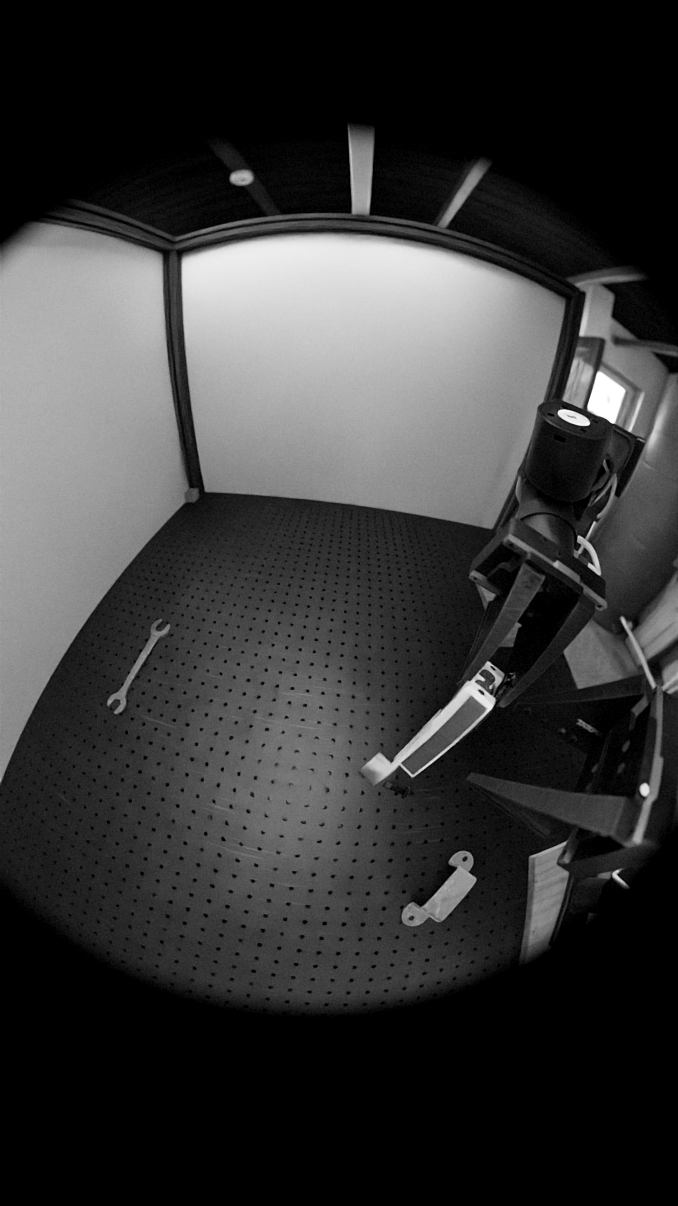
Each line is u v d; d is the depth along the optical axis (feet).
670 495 2.198
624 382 3.344
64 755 0.831
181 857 0.644
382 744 1.119
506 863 0.542
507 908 0.345
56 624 1.222
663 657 3.208
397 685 1.346
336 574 1.978
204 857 0.655
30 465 0.888
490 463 2.141
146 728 1.068
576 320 0.858
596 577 0.396
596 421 0.336
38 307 0.478
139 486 1.929
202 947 0.299
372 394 1.960
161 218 2.032
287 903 0.541
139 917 0.339
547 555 0.434
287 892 0.573
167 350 1.691
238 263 1.210
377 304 1.398
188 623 1.586
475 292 1.114
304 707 1.250
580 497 0.437
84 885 0.361
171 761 0.970
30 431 0.818
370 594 1.844
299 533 2.342
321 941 0.384
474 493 2.402
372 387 1.916
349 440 2.296
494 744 1.040
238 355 1.833
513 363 1.437
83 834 0.565
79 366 0.963
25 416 0.751
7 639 0.838
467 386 1.715
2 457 0.694
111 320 1.003
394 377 1.818
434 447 2.180
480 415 1.858
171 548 2.131
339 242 1.039
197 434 2.416
